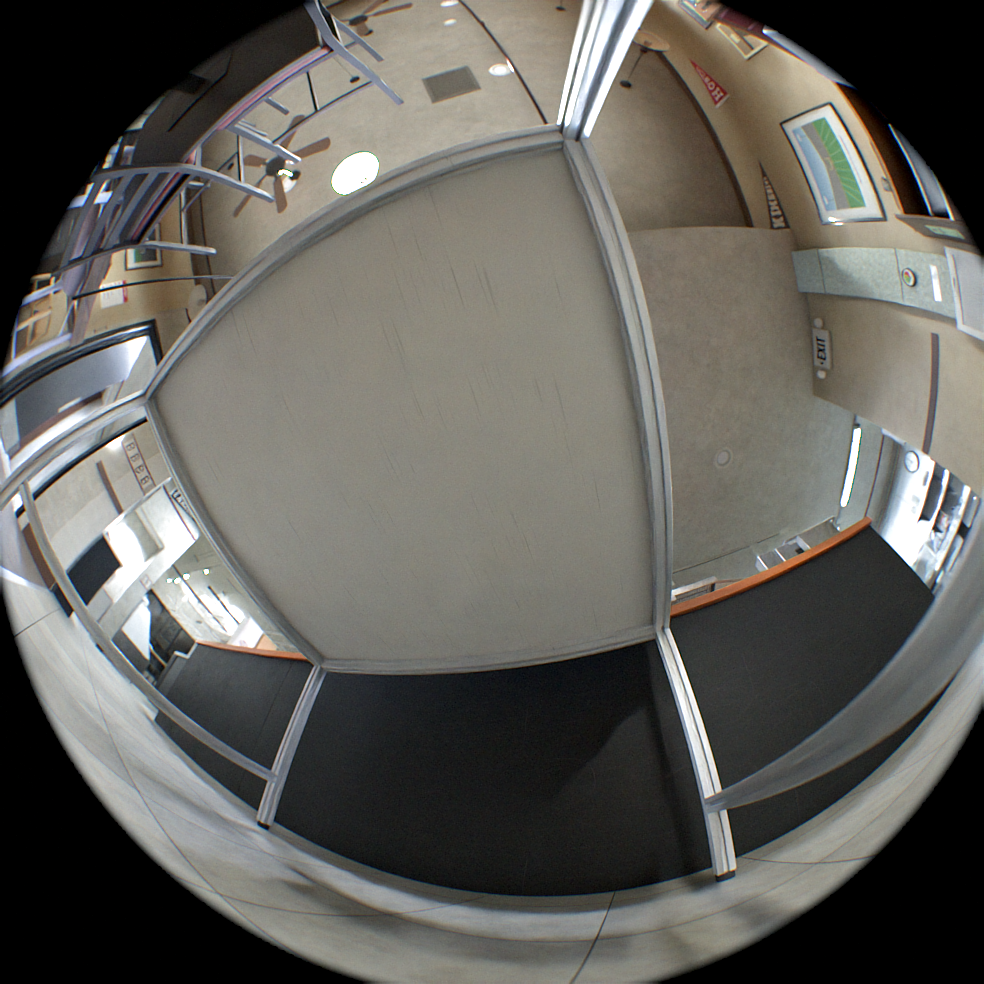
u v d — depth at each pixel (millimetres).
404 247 393
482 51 941
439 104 1345
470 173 334
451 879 352
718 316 1729
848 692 409
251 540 680
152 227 282
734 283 1599
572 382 493
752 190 1400
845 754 65
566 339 462
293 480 588
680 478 2314
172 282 1535
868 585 620
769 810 284
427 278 419
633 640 755
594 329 452
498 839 471
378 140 1509
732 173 1447
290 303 422
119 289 850
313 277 405
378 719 904
